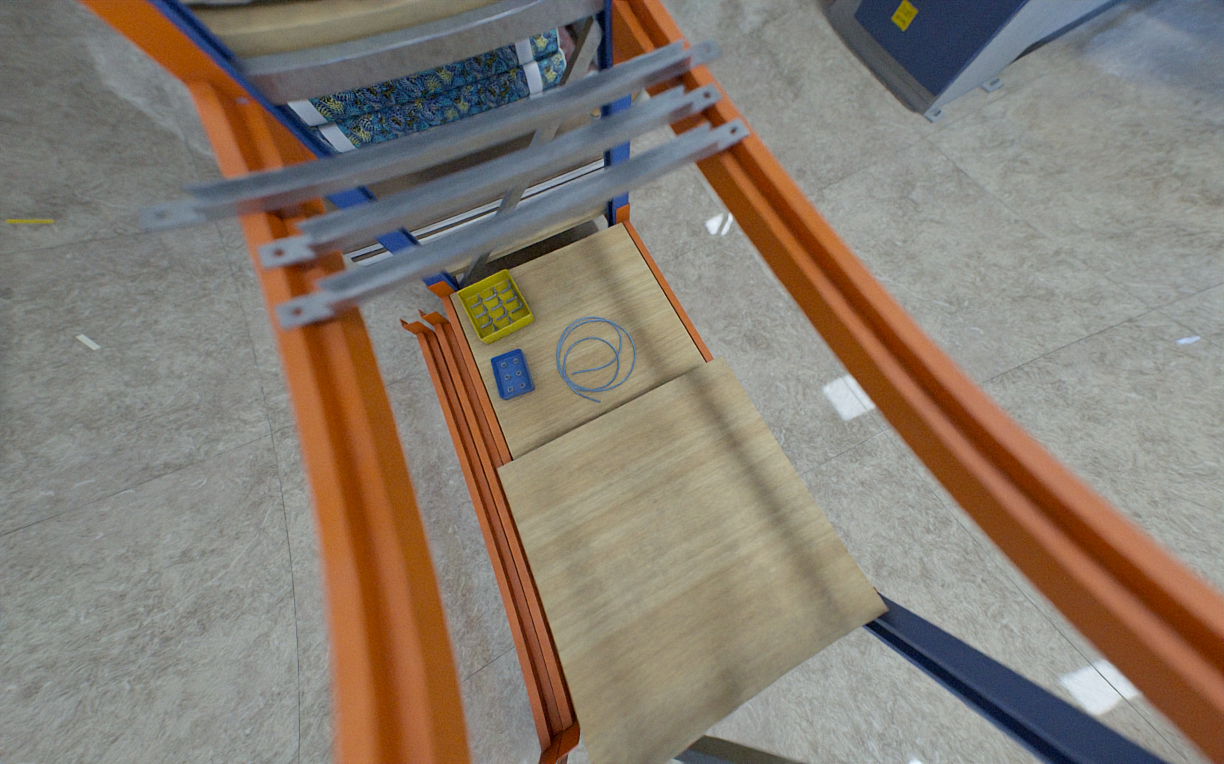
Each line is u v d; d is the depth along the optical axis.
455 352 0.917
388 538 0.284
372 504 0.292
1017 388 0.946
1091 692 0.769
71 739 0.777
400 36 0.449
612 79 0.411
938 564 0.823
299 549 0.849
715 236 1.112
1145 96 1.208
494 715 0.747
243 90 0.420
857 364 0.347
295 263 0.363
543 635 0.704
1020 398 0.938
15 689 0.803
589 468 0.606
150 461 0.919
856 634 0.782
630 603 0.543
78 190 1.156
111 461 0.922
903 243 1.090
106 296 1.055
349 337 0.349
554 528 0.577
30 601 0.844
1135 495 0.872
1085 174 1.139
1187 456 0.898
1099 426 0.917
